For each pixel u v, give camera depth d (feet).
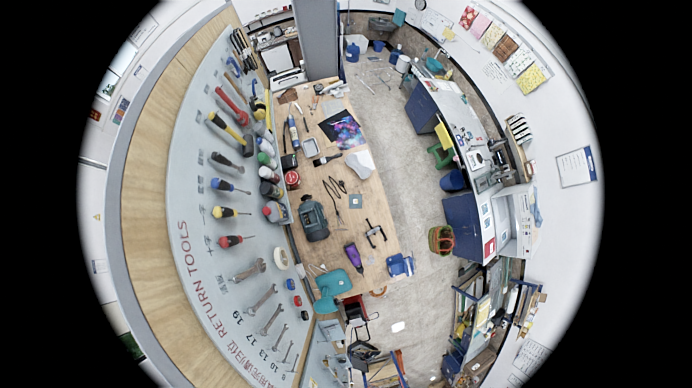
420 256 6.146
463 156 4.034
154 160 0.515
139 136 0.324
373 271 3.428
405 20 4.146
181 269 0.572
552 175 1.344
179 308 0.405
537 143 1.759
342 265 3.452
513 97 2.065
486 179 3.790
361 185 3.696
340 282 3.261
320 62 3.572
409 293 5.902
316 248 3.506
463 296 4.970
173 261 0.557
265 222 2.341
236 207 1.631
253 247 1.743
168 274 0.460
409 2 2.945
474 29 1.599
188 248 0.722
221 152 1.484
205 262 0.857
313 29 2.276
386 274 3.413
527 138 1.965
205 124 1.155
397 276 3.401
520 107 1.960
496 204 3.717
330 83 4.060
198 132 1.040
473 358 2.664
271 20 4.071
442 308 5.680
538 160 1.896
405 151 6.776
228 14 0.934
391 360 4.621
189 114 0.861
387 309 5.802
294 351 1.321
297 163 3.717
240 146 2.011
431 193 6.520
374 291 5.954
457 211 5.119
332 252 3.495
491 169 3.995
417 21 3.687
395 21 4.915
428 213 6.401
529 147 2.190
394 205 6.454
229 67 1.548
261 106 2.659
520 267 2.781
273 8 3.240
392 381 4.218
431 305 5.749
